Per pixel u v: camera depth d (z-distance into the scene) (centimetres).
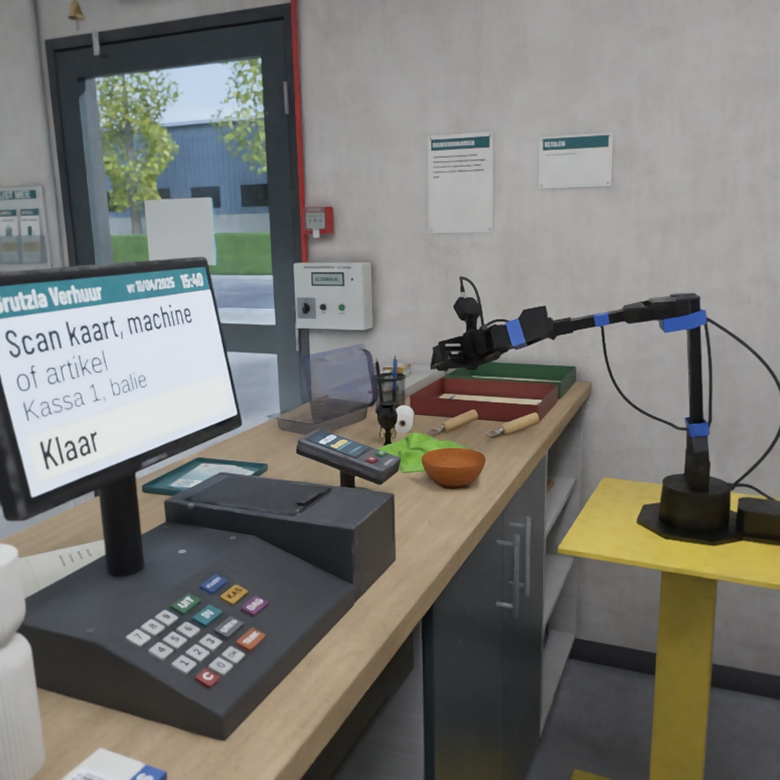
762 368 214.0
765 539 139.0
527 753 186.4
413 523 125.4
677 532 142.9
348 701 82.0
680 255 216.4
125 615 82.3
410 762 119.9
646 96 211.6
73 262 303.8
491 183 232.7
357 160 248.6
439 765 120.5
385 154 244.4
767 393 214.8
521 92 224.3
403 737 119.5
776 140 201.6
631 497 163.9
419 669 115.8
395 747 120.5
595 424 235.6
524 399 208.3
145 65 272.8
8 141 304.7
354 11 238.9
